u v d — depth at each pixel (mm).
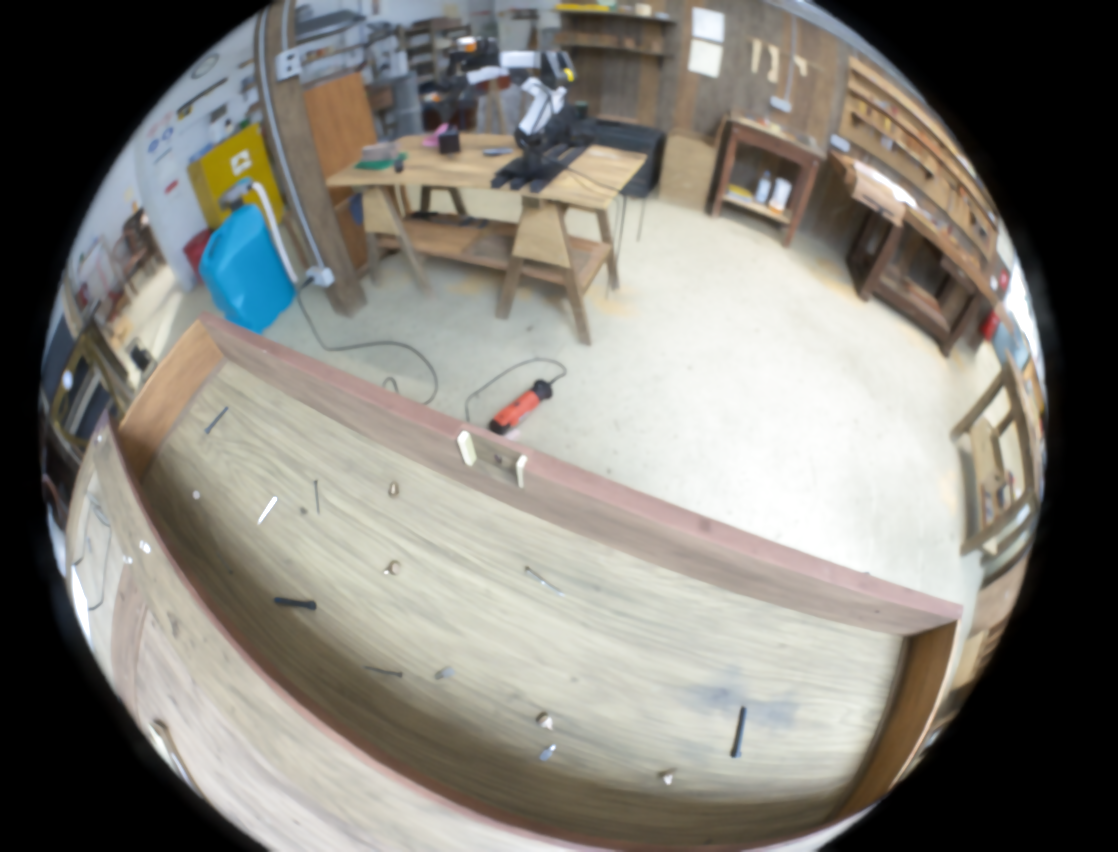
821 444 1375
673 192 2374
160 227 1574
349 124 1370
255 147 1823
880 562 1074
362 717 267
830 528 1177
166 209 1545
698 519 280
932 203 1331
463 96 4199
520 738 267
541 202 1092
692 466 1337
